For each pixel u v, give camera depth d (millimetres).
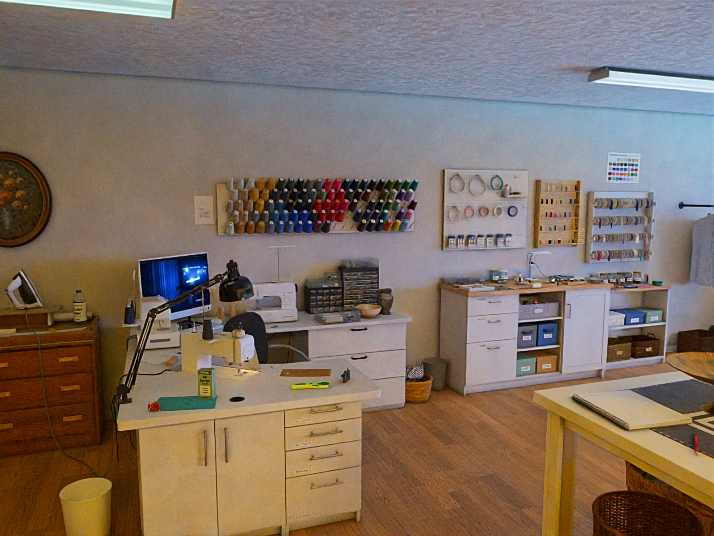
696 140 6040
